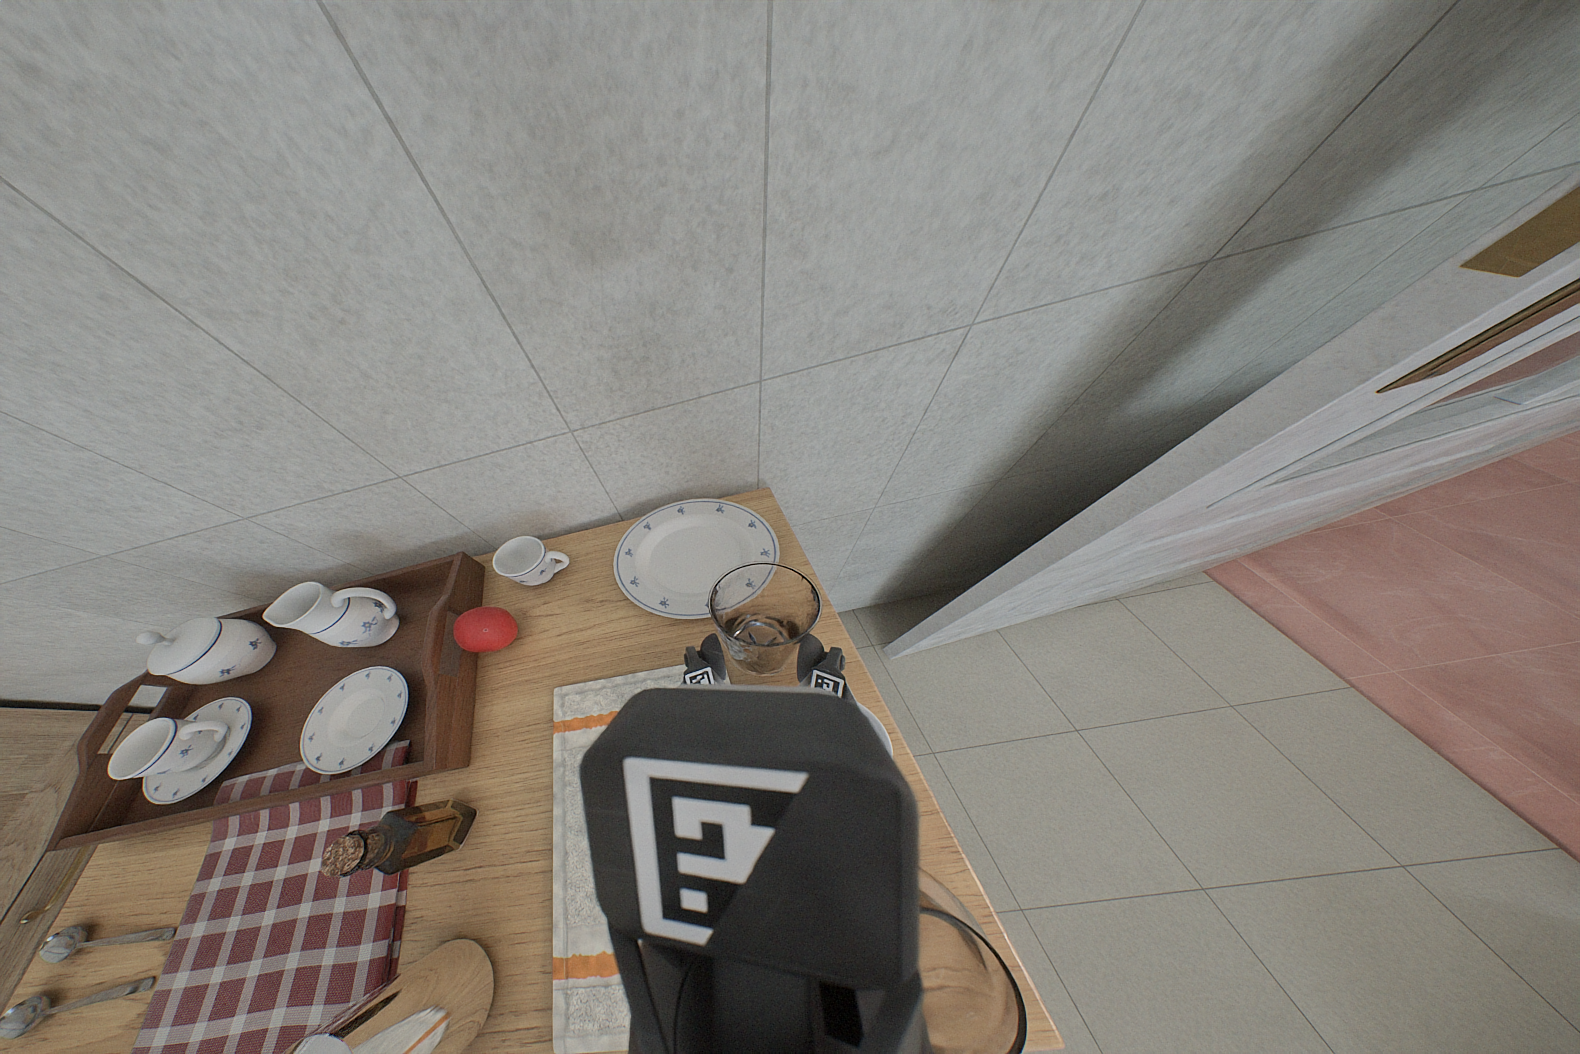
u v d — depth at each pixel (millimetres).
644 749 57
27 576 436
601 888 64
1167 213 274
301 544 459
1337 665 809
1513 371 522
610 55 176
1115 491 366
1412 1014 570
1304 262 325
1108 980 645
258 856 341
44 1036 303
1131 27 192
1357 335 221
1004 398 418
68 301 225
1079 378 408
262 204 202
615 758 59
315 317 251
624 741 59
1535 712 713
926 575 926
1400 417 279
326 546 470
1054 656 928
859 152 219
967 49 191
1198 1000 616
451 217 218
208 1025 280
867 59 189
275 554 469
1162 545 531
